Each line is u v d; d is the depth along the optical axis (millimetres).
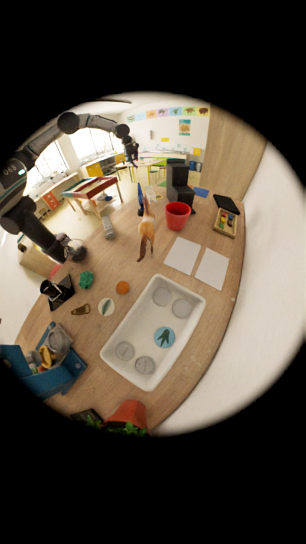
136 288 335
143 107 1693
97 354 241
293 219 113
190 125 1898
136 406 140
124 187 2766
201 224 448
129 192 2524
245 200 516
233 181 526
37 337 258
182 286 293
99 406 148
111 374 210
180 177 405
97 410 138
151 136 2877
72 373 193
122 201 2223
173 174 391
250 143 245
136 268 370
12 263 759
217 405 79
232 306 270
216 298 290
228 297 285
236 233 408
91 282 350
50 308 307
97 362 228
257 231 293
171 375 201
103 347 229
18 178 124
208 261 353
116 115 2169
